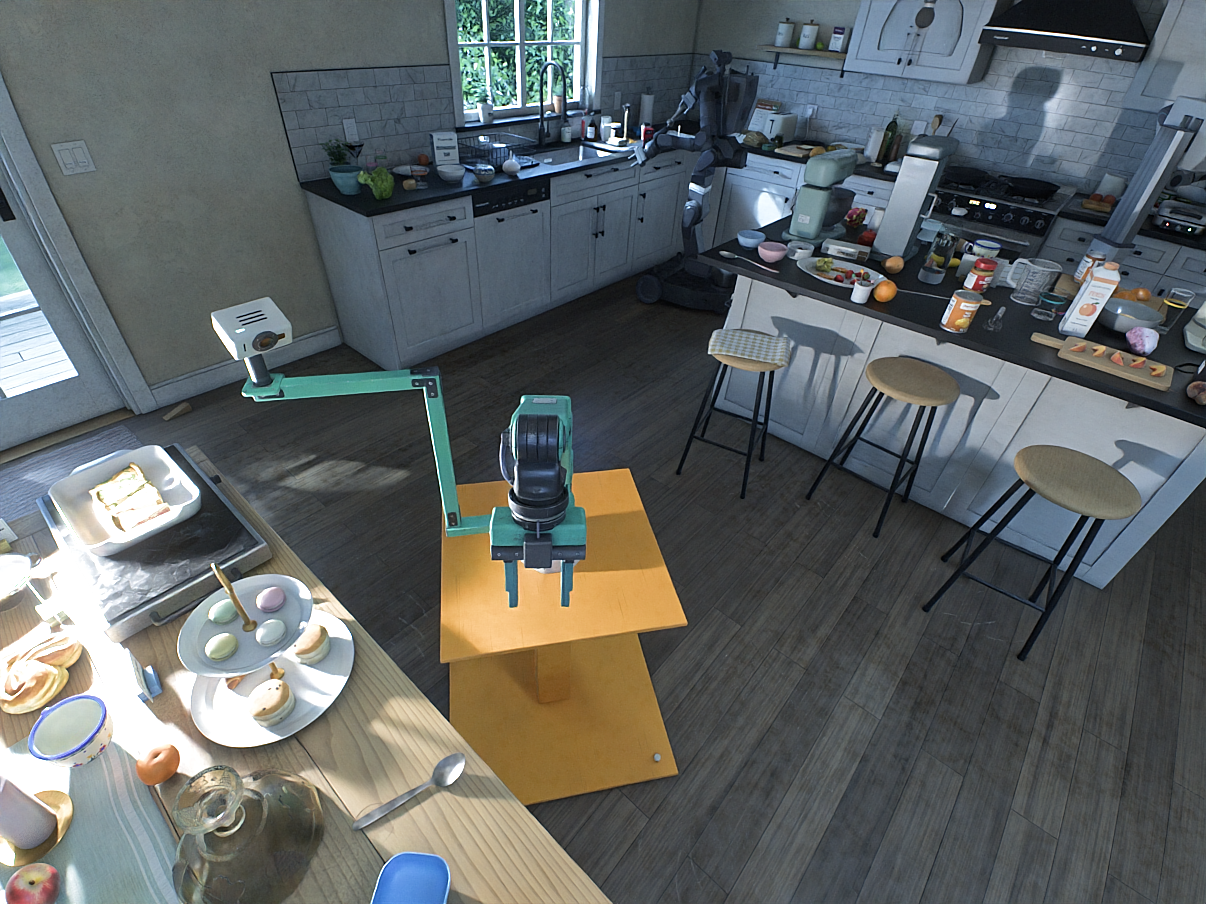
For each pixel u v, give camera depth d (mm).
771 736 1761
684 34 4605
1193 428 1884
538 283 3746
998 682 1945
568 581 696
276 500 2444
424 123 3306
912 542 2437
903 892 1466
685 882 1460
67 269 2401
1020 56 3494
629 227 4200
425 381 1074
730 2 4432
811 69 4265
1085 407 2060
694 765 1683
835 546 2396
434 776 924
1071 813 1630
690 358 3599
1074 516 2240
